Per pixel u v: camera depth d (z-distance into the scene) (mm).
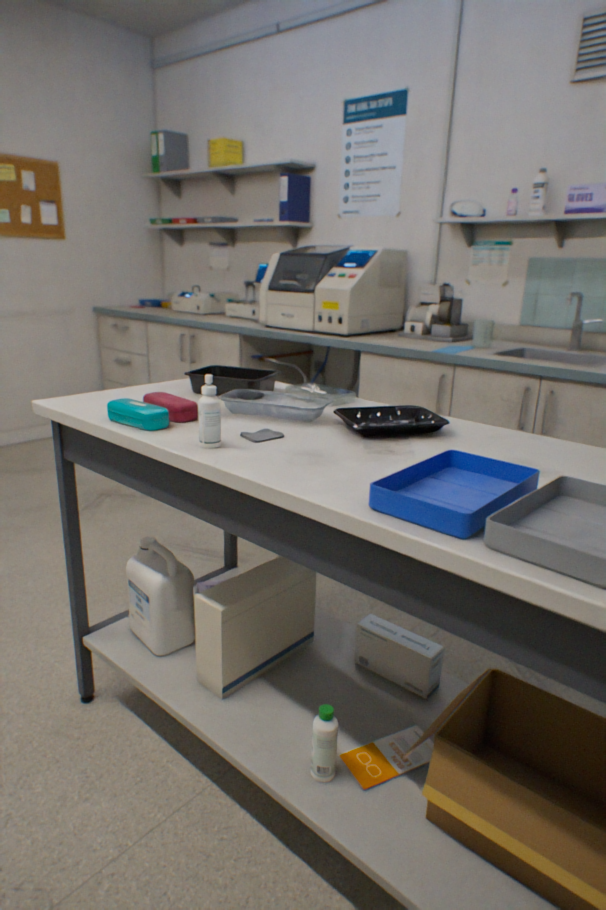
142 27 4139
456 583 839
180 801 1479
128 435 1258
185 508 1239
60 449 1544
